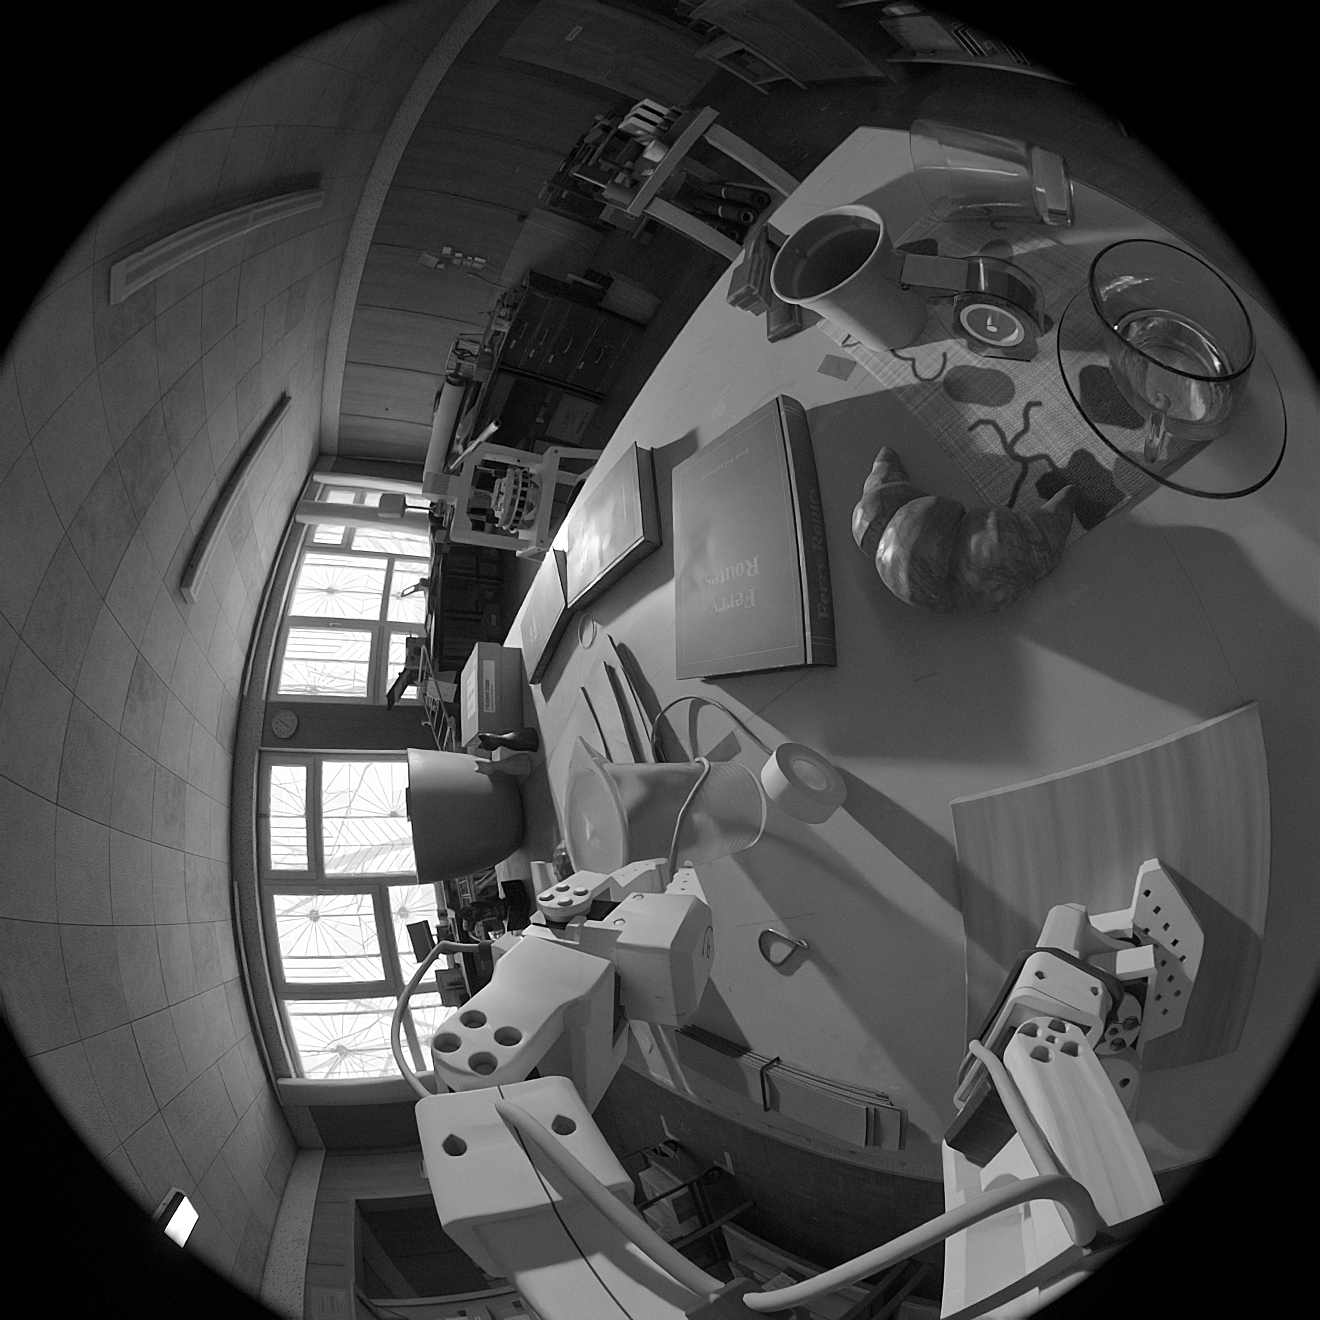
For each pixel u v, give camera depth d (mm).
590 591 555
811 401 280
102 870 690
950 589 175
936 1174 121
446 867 735
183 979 1094
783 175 644
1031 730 163
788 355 295
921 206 149
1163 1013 52
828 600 266
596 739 521
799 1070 247
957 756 198
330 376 3502
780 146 972
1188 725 88
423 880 724
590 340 2042
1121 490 110
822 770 264
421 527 4823
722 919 350
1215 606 73
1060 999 59
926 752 215
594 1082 92
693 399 411
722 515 328
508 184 2164
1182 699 91
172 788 1564
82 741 698
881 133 133
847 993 234
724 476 326
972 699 193
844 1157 187
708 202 1045
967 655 196
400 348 3614
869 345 218
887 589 239
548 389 2576
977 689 190
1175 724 94
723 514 327
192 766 1888
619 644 520
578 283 1730
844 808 260
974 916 164
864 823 246
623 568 495
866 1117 173
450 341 3791
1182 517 82
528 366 2104
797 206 252
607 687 504
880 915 226
